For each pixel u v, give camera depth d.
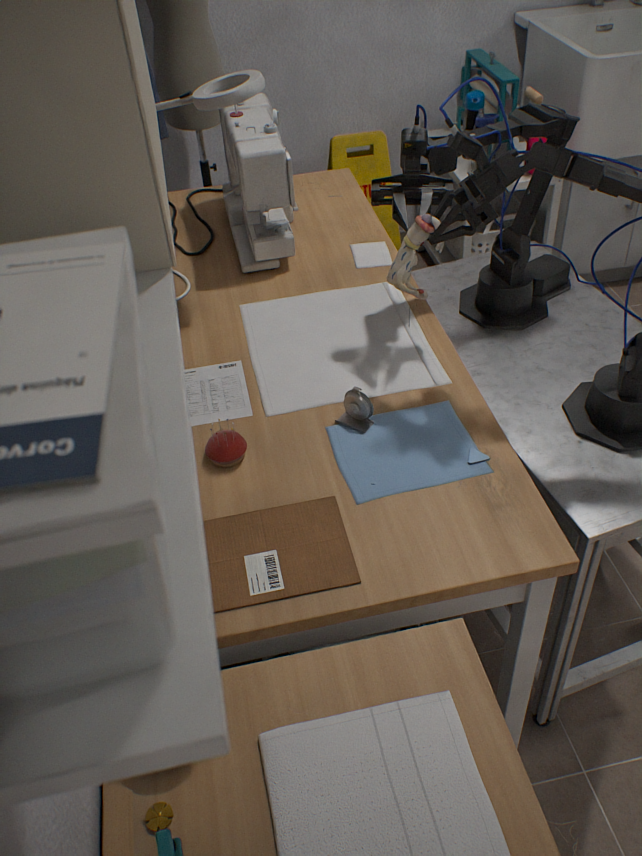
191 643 0.427
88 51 0.608
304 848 0.850
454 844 0.846
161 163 0.855
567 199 2.764
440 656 1.030
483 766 0.918
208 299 1.737
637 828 1.559
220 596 1.116
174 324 0.669
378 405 1.429
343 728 0.950
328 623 1.104
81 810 0.831
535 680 1.668
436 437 1.355
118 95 0.634
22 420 0.354
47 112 0.630
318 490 1.272
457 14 2.823
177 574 0.463
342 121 2.985
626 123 2.568
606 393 1.443
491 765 0.918
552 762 1.667
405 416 1.400
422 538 1.185
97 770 0.380
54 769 0.377
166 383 0.606
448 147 1.489
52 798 0.740
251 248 1.845
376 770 0.911
